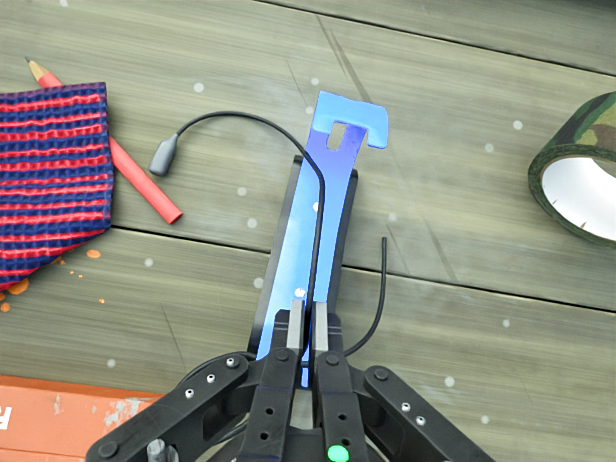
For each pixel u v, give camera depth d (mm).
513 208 325
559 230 326
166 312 290
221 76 318
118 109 307
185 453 137
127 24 317
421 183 321
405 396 146
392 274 325
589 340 315
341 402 135
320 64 327
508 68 342
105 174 295
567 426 305
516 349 309
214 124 312
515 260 319
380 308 272
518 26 349
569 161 315
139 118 308
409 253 312
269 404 132
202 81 316
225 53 321
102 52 312
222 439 190
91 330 284
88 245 292
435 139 327
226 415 156
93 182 293
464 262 315
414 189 320
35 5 313
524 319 313
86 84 294
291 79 323
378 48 334
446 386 301
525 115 337
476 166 327
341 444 121
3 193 282
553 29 352
